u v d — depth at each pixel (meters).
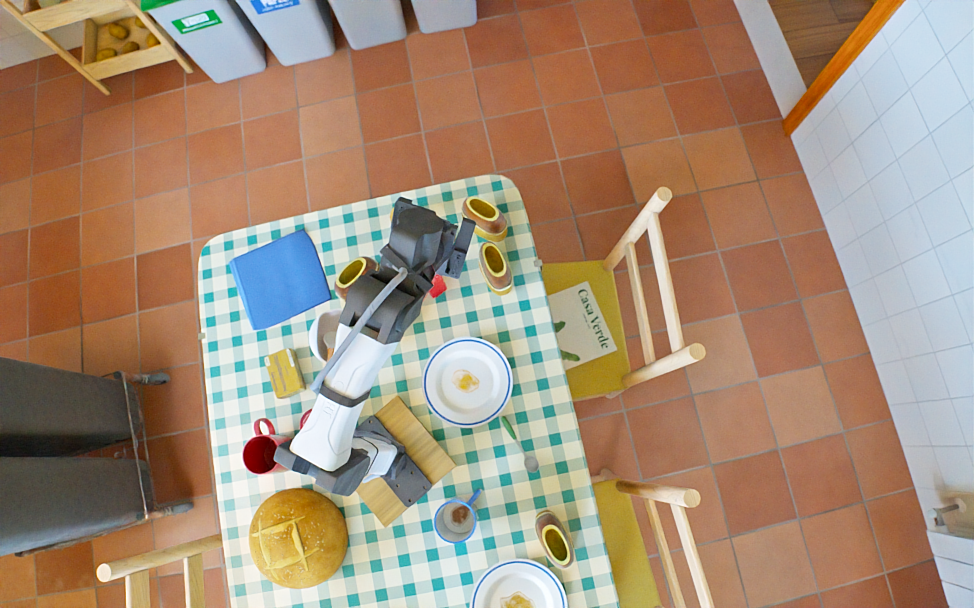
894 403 1.807
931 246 1.509
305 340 1.195
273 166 2.136
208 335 1.206
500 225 1.156
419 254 0.662
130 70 2.157
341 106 2.187
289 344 1.195
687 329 1.929
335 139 2.152
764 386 1.873
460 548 1.086
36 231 2.115
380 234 1.246
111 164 2.171
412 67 2.217
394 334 0.657
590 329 1.474
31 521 1.238
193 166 2.151
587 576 1.065
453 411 1.134
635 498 1.805
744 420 1.849
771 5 2.236
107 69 2.119
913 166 1.510
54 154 2.197
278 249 1.241
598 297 1.498
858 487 1.782
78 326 2.013
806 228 2.000
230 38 2.018
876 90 1.582
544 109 2.149
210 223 2.089
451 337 1.186
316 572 1.016
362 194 2.092
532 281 1.208
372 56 2.238
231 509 1.117
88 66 2.077
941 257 1.480
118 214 2.116
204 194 2.120
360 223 1.254
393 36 2.218
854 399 1.850
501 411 1.125
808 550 1.743
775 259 1.976
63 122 2.232
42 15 1.802
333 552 1.036
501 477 1.115
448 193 1.263
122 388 1.757
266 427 1.154
